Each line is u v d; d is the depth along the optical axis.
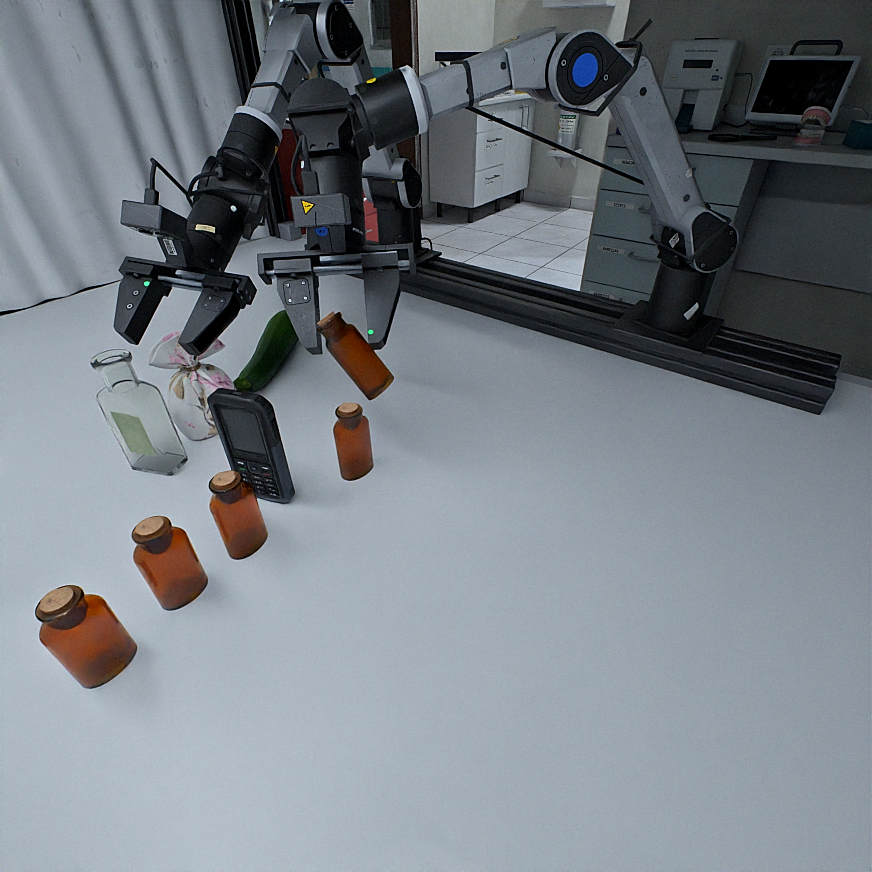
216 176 0.574
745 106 1.649
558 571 0.447
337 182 0.465
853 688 0.364
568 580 0.439
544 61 0.481
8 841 0.296
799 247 1.833
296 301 0.468
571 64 0.471
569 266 3.106
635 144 0.569
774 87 1.561
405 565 0.453
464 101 0.490
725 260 0.644
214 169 0.579
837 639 0.394
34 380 0.709
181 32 0.959
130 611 0.417
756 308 2.049
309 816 0.305
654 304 0.711
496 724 0.346
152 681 0.371
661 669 0.376
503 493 0.525
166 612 0.416
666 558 0.458
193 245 0.547
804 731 0.342
